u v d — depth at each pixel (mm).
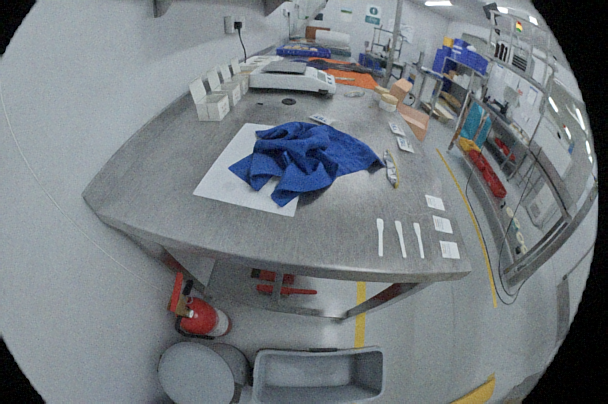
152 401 313
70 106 172
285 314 818
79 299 207
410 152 401
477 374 372
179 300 430
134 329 364
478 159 1319
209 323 516
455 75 2755
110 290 307
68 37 92
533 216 1052
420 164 373
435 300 798
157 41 328
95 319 237
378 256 236
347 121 477
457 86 3134
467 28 1930
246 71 652
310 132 341
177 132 436
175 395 293
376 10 3160
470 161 1396
